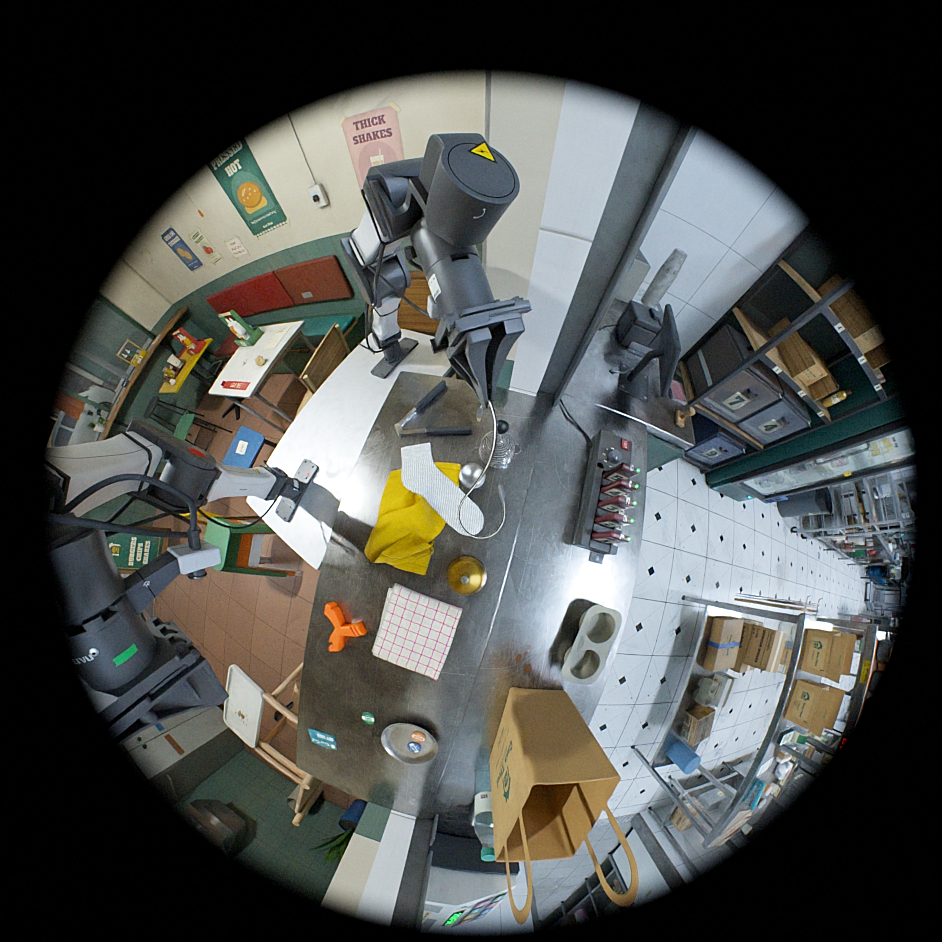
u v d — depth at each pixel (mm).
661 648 1212
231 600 1239
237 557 823
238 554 829
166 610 1144
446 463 470
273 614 1241
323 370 816
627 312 546
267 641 1190
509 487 469
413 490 432
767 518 1420
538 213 150
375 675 382
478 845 258
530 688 409
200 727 648
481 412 308
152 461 116
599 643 392
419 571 428
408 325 1350
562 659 423
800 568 1286
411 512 413
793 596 1221
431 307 211
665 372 418
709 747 933
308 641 391
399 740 343
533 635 436
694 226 354
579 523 464
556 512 493
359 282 256
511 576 464
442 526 448
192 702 70
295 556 1341
